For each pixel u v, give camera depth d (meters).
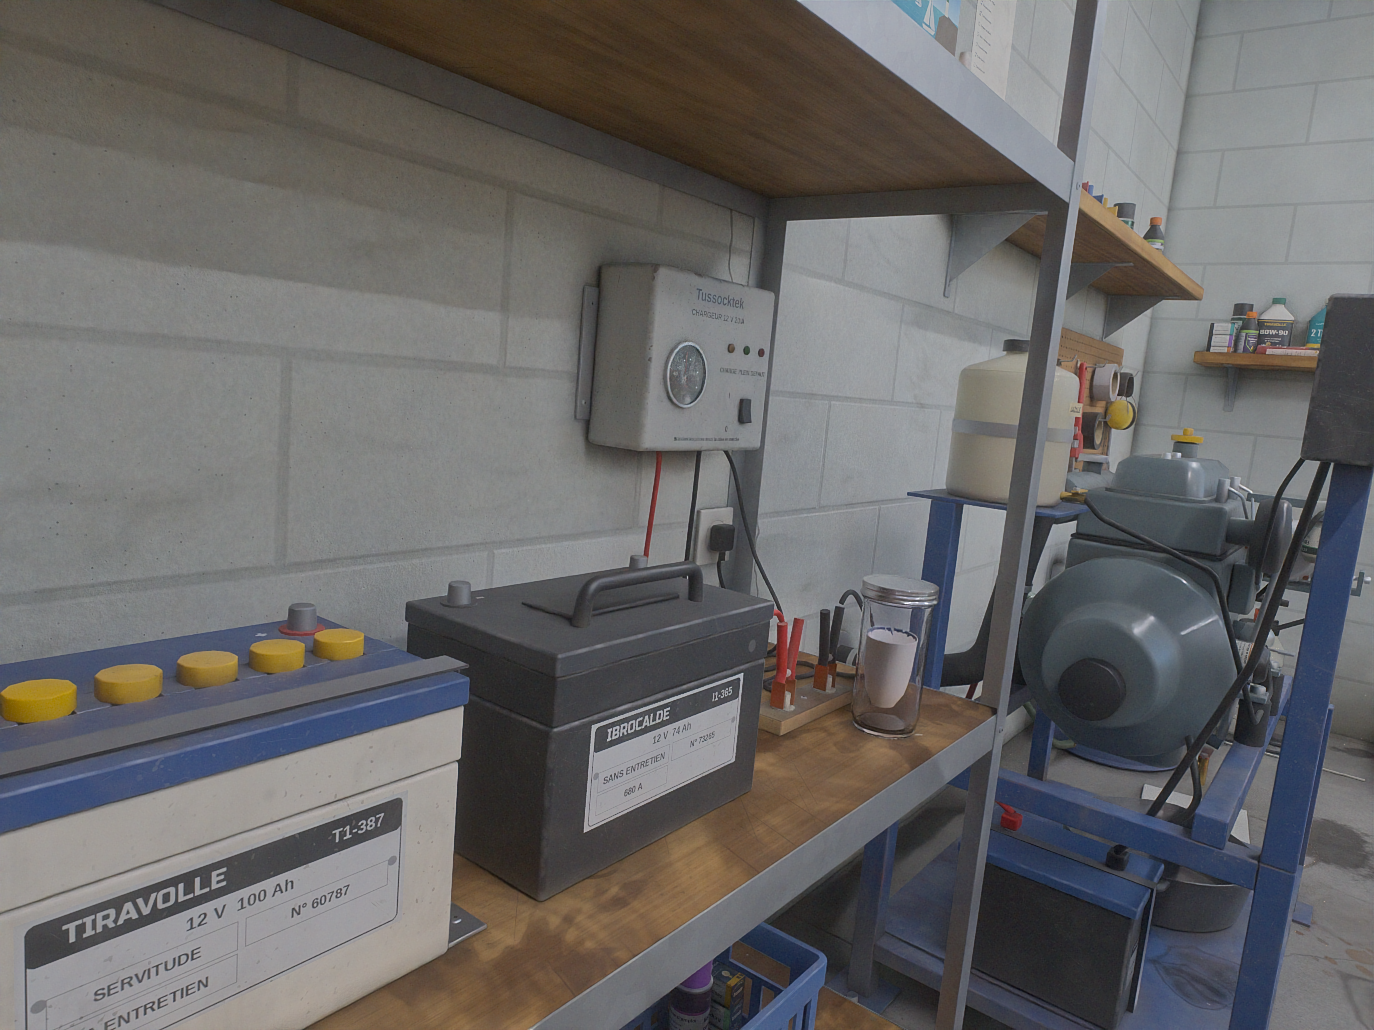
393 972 0.565
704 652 0.781
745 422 1.226
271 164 0.783
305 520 0.858
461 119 0.925
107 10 0.672
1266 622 1.200
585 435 1.137
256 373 0.800
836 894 1.862
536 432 1.071
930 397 1.947
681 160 1.176
